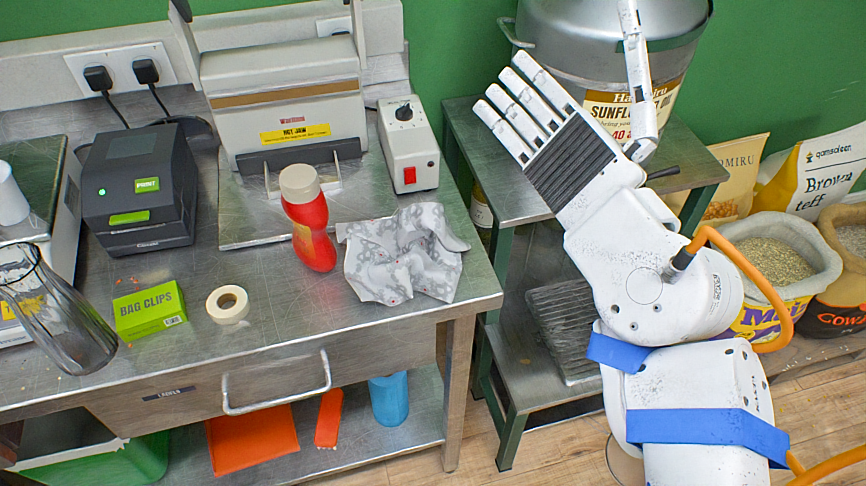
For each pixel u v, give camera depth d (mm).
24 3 946
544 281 1459
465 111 1297
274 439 1369
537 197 1118
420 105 1020
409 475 1553
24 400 754
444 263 869
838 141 1582
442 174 1043
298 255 878
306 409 1422
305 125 975
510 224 1087
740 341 392
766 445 366
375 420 1404
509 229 1114
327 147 1005
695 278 367
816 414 1669
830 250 1406
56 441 1259
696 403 375
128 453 1139
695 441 366
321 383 935
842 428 1641
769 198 1656
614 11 895
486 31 1226
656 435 384
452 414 1242
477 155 1199
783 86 1620
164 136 918
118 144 903
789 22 1443
